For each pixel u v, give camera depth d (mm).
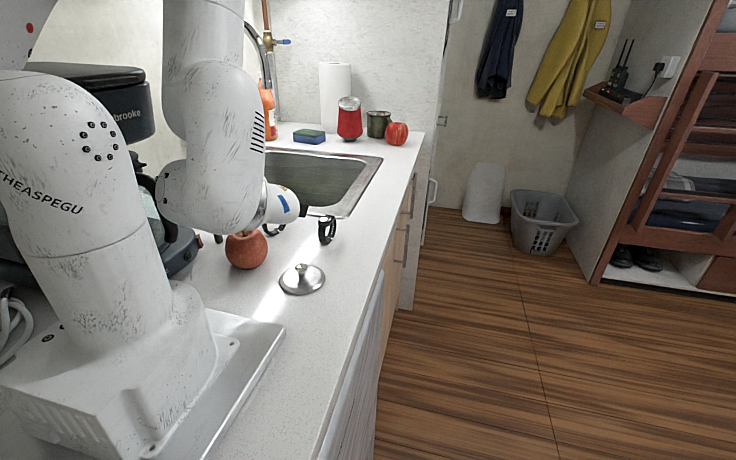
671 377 1432
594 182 2071
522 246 2222
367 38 1195
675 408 1312
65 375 262
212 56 342
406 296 1713
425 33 1146
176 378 293
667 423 1260
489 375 1424
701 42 1345
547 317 1725
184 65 333
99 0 651
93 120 215
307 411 333
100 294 250
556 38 2005
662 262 2038
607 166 1937
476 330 1640
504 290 1902
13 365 268
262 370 366
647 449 1179
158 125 824
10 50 278
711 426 1253
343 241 605
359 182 840
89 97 219
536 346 1562
